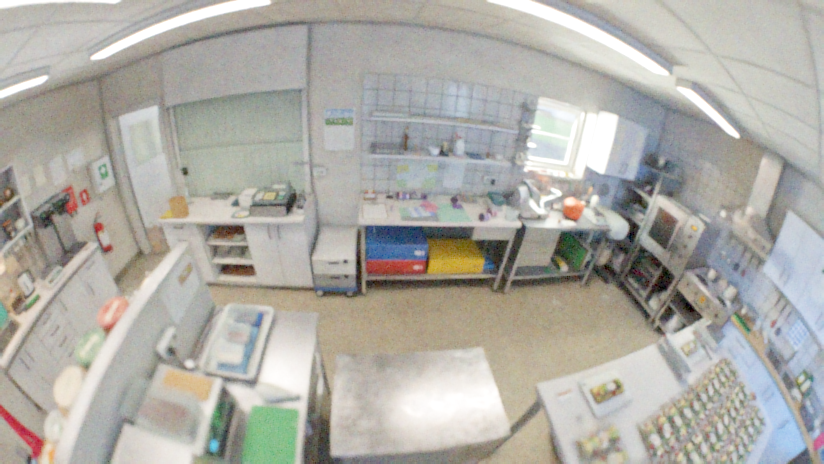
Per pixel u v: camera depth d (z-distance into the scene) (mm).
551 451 1451
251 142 2427
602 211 2987
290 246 2485
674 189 2590
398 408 1135
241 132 2361
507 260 3086
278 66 2021
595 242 3111
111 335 593
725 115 1106
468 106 2492
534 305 2844
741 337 1124
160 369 753
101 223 2002
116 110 1894
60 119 1167
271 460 740
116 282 2344
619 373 1086
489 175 2899
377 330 2473
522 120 2579
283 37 1887
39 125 877
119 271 2423
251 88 2083
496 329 2545
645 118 2584
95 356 505
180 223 2218
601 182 3056
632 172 2637
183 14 870
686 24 459
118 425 452
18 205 732
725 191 1721
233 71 1964
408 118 2288
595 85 2382
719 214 1582
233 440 775
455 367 1350
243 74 1999
